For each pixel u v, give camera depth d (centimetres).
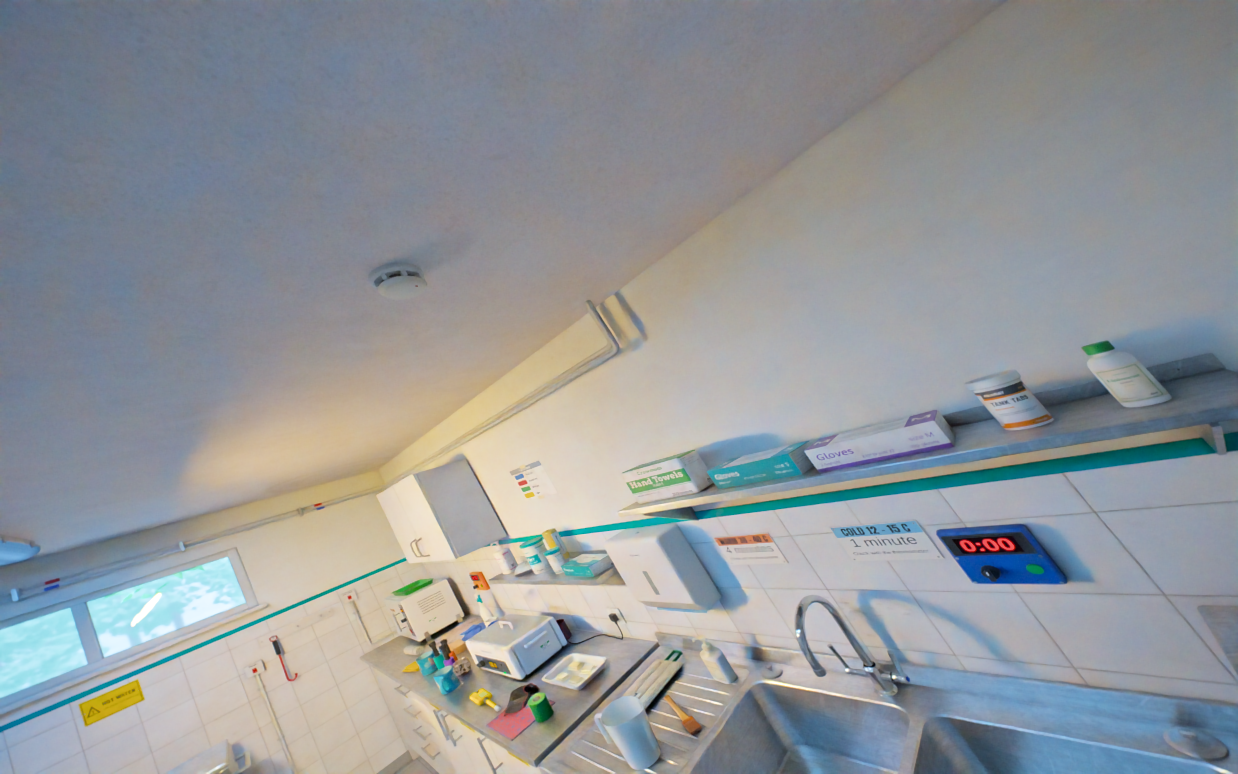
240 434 146.8
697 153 79.4
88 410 94.8
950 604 95.5
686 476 113.3
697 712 121.4
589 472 170.2
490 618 244.8
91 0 33.1
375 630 301.3
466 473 234.5
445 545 212.9
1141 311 67.2
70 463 120.5
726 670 129.3
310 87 44.8
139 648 242.3
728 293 111.9
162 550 259.3
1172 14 58.7
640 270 126.1
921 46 71.6
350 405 157.6
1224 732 71.3
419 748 252.7
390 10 40.5
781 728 120.9
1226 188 59.4
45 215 48.4
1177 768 70.1
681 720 120.4
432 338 122.2
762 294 106.0
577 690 152.2
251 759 239.5
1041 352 75.9
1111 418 58.9
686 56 57.3
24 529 169.5
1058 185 69.5
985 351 80.9
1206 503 67.4
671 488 117.5
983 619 92.0
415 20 42.0
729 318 113.5
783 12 55.8
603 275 120.2
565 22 47.3
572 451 174.0
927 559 96.2
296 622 278.6
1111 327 69.7
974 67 72.2
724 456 125.9
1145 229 64.9
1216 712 71.4
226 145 47.7
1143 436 70.5
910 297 86.3
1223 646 60.6
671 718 122.7
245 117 45.5
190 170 49.1
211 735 235.7
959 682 96.8
